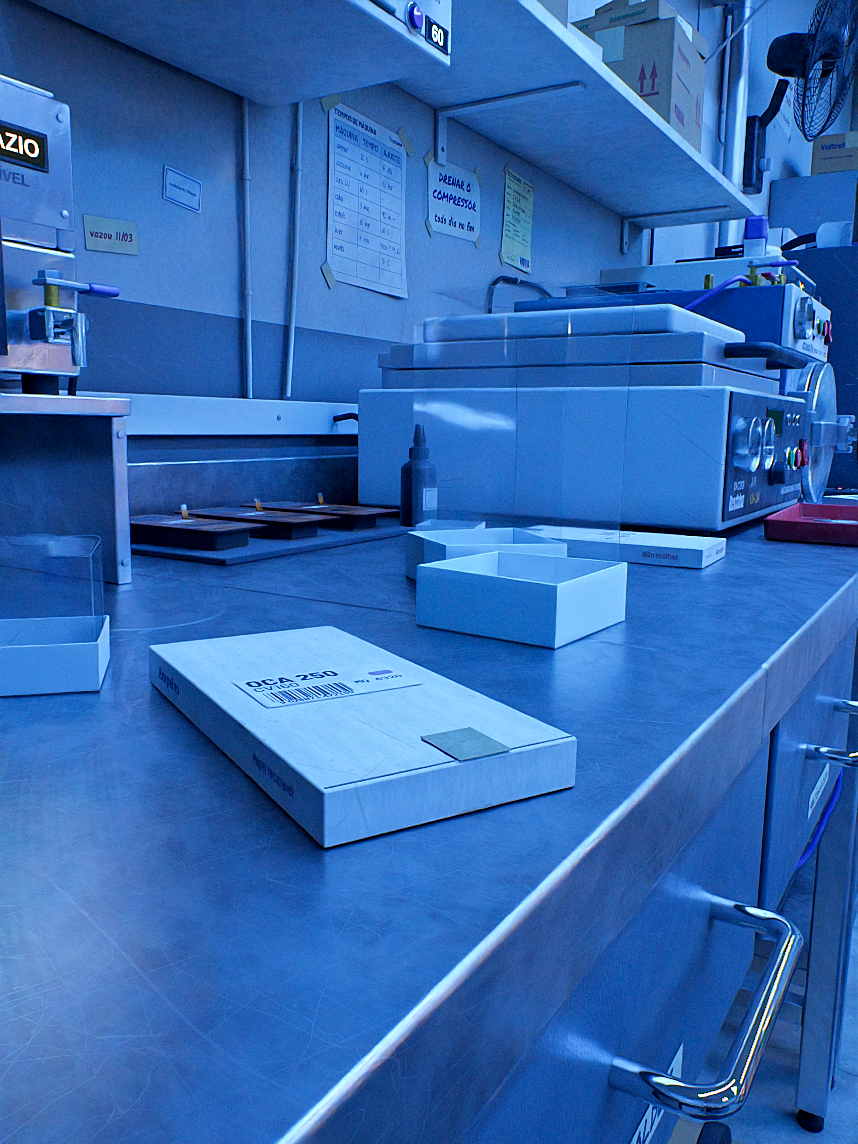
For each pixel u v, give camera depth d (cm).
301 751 25.9
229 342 98.7
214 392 97.5
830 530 87.2
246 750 27.9
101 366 85.0
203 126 92.7
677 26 140.7
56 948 18.9
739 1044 29.7
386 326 123.2
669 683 39.2
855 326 187.8
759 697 41.4
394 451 104.7
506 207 148.2
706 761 34.0
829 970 120.4
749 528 101.3
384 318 122.7
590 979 26.2
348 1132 15.2
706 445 85.8
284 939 19.3
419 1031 16.9
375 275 119.6
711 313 127.3
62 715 33.7
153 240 88.7
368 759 25.3
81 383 83.3
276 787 25.9
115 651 43.2
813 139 264.2
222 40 80.8
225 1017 16.8
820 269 189.9
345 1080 15.2
